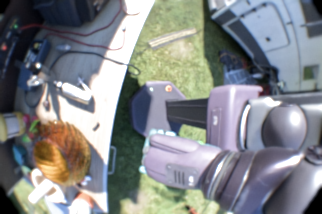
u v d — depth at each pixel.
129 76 1.064
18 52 0.114
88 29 0.286
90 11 0.211
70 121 0.265
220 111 0.209
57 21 0.203
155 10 1.203
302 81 1.042
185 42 1.351
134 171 1.028
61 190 0.148
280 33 0.655
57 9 0.146
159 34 1.208
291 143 0.079
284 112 0.108
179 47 1.307
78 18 0.225
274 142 0.114
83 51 0.284
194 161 0.095
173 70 1.245
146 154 0.134
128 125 1.040
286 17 0.372
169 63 1.240
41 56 0.188
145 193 1.053
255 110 0.187
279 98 0.189
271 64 1.369
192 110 0.602
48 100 0.232
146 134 0.850
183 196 1.260
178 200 1.217
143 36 1.124
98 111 0.304
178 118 0.751
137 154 1.057
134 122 0.820
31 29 0.135
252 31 0.964
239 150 0.198
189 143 0.112
